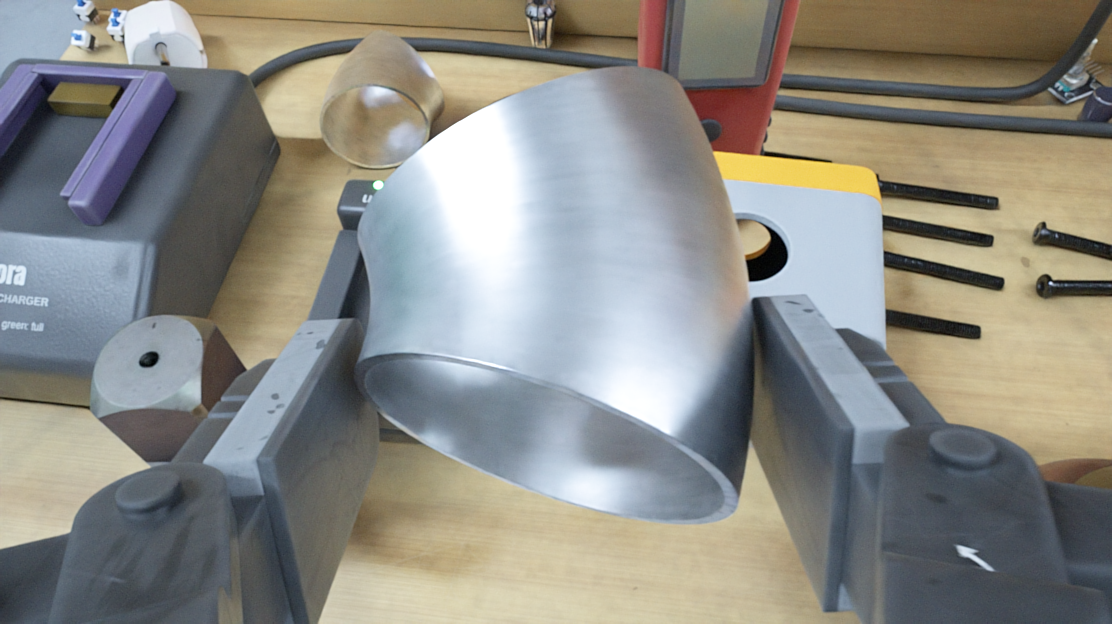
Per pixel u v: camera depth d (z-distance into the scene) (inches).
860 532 3.01
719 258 3.78
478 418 5.00
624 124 3.73
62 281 12.18
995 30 16.76
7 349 12.13
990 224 14.76
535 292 3.37
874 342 4.01
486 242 3.51
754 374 4.03
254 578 2.94
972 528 2.38
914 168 15.60
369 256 4.12
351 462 4.06
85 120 13.72
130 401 8.25
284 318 14.07
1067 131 15.83
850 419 3.05
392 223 3.86
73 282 12.16
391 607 11.26
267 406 3.40
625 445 4.97
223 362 9.04
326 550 3.59
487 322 3.35
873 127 16.26
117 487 2.82
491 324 3.34
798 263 10.03
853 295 9.75
